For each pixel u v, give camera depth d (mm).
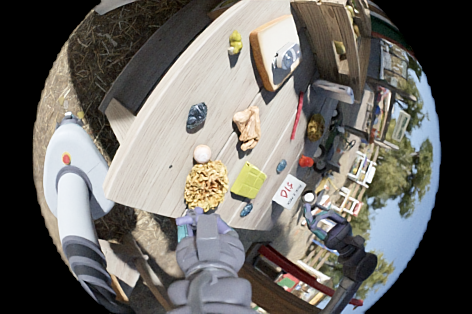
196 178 256
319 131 508
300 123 483
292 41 313
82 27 349
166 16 681
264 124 368
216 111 273
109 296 173
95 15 372
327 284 6211
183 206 294
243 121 300
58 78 395
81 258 194
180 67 208
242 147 326
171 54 615
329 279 6515
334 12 239
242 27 240
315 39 353
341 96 415
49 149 336
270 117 374
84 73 522
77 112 568
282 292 554
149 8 591
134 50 664
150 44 536
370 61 3927
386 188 11297
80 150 452
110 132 738
